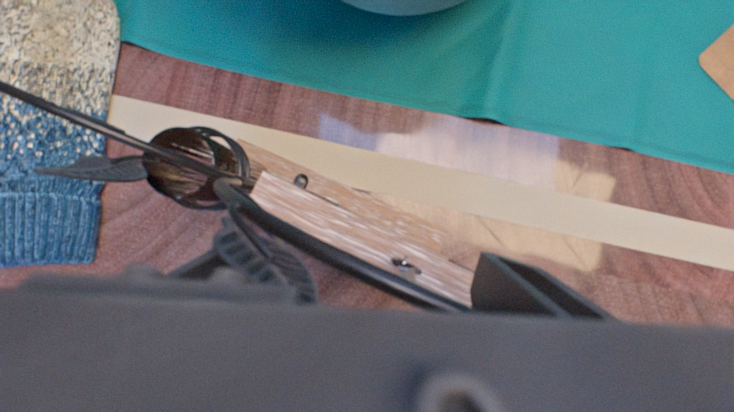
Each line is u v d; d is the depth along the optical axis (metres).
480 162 0.332
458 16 0.336
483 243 0.329
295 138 0.332
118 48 0.329
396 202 0.330
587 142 0.333
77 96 0.322
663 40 0.335
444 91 0.333
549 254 0.329
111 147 0.331
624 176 0.332
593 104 0.333
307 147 0.331
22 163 0.300
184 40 0.334
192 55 0.333
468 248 0.329
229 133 0.332
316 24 0.335
